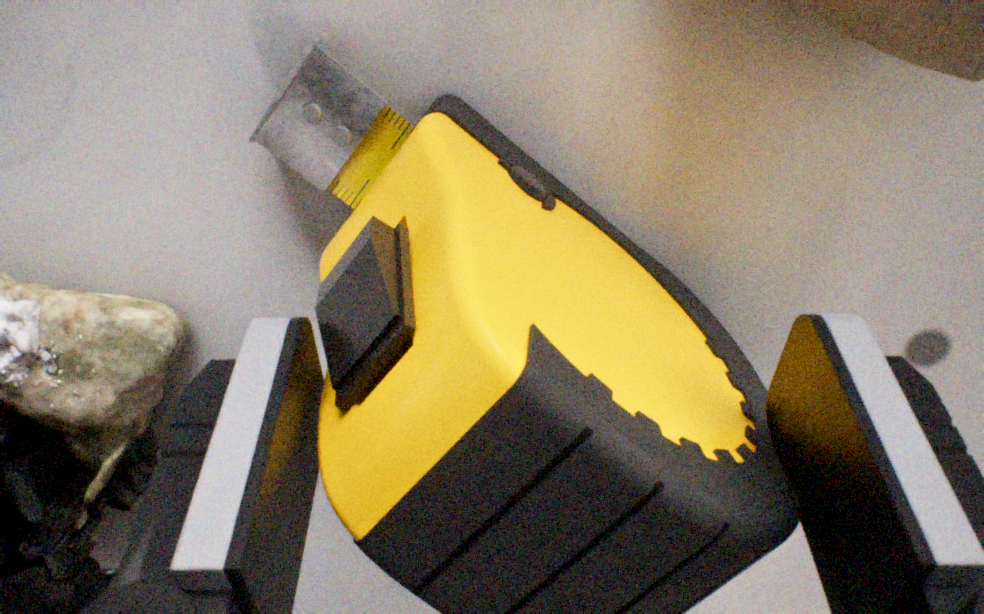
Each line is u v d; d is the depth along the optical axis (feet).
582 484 0.270
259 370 0.303
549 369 0.267
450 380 0.272
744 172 0.451
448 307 0.281
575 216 0.434
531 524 0.281
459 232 0.311
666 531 0.278
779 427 0.359
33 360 0.482
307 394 0.333
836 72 0.421
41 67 0.463
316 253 0.502
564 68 0.434
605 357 0.315
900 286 0.474
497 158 0.413
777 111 0.434
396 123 0.433
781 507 0.318
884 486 0.266
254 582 0.259
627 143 0.450
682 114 0.439
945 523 0.254
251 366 0.304
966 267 0.464
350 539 0.615
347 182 0.453
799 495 0.338
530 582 0.294
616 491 0.270
